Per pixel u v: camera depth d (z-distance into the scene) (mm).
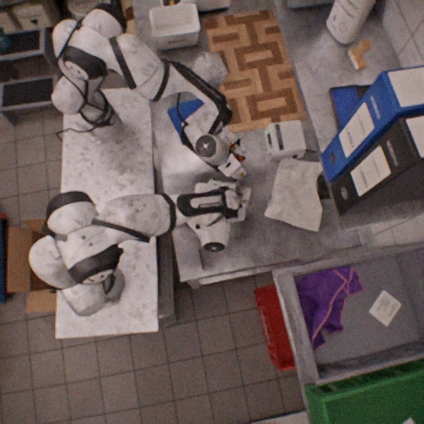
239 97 1477
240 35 1560
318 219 1311
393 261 1061
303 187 1367
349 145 685
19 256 1953
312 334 989
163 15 1517
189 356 2048
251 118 1451
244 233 1324
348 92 868
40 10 2191
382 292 1036
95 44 908
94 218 767
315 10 953
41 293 1951
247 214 1344
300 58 912
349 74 898
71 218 756
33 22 2261
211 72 1455
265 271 1967
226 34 1562
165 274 2026
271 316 2091
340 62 907
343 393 841
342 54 914
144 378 2019
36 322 2106
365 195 662
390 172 566
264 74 1505
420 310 985
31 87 2286
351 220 796
